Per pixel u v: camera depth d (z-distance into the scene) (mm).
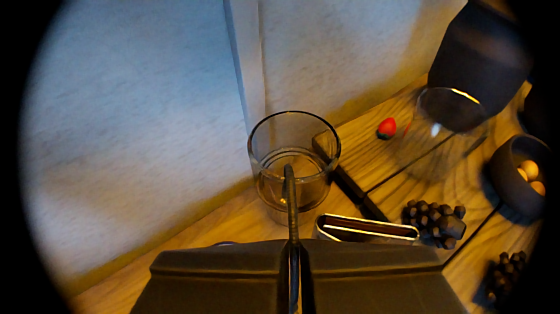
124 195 240
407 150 314
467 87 270
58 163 172
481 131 337
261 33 225
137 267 262
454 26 264
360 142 323
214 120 258
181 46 185
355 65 368
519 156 277
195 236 288
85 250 247
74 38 132
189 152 264
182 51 188
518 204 222
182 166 270
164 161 248
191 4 168
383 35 364
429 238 238
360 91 436
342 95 402
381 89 492
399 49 430
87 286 286
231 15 181
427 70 612
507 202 236
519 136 252
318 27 267
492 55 230
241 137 304
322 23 267
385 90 509
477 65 247
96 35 140
